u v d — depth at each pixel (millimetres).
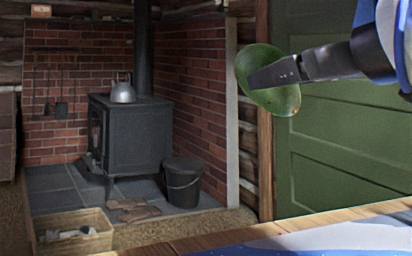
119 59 3294
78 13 3328
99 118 2510
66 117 3050
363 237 507
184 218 2106
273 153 2002
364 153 1510
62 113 3041
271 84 378
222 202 2275
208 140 2458
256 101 427
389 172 1403
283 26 1971
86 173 2812
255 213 2185
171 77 3039
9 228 1959
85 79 3173
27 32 3037
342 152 1599
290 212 1868
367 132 1505
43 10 3104
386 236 511
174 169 2216
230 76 2312
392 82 307
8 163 2576
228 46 2326
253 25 2253
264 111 2062
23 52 3065
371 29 308
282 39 1974
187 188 2206
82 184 2587
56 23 3126
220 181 2313
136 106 2402
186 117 2767
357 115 1551
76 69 3154
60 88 3092
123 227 1989
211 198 2386
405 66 262
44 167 2937
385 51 276
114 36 3297
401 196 1368
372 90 1481
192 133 2665
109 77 3249
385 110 1439
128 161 2376
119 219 2056
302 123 1833
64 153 3059
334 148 1638
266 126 2041
